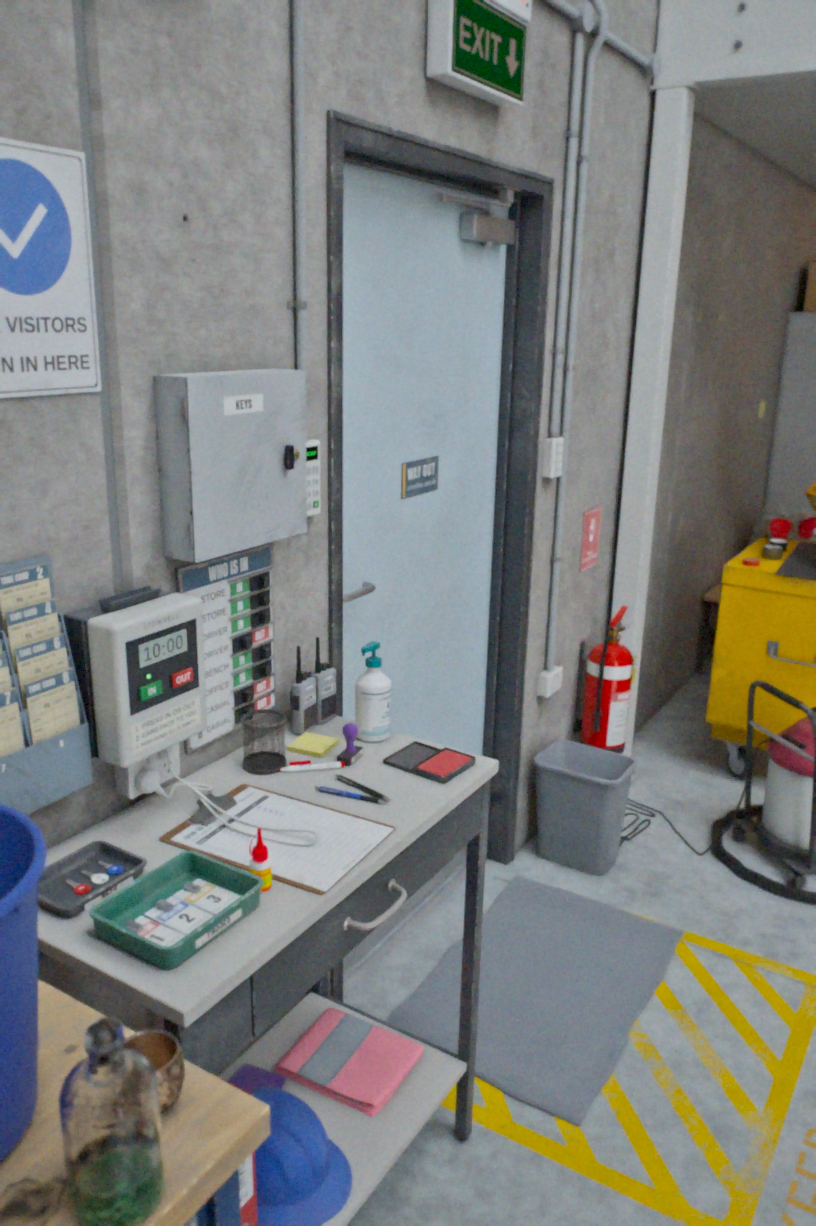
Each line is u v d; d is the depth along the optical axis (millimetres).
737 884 3136
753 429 5162
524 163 2483
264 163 1682
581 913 2952
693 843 3376
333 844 1558
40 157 1309
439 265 2407
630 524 3501
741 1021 2521
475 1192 2011
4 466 1351
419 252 2320
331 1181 1753
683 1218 1962
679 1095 2275
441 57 2009
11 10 1242
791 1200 2007
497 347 2743
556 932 2861
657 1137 2157
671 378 3818
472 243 2524
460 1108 2110
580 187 2758
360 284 2143
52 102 1315
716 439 4556
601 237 2987
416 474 2481
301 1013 2200
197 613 1567
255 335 1739
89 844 1507
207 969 1261
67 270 1377
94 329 1434
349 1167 1796
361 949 2679
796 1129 2186
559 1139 2146
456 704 2919
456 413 2609
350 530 2278
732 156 3994
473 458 2737
